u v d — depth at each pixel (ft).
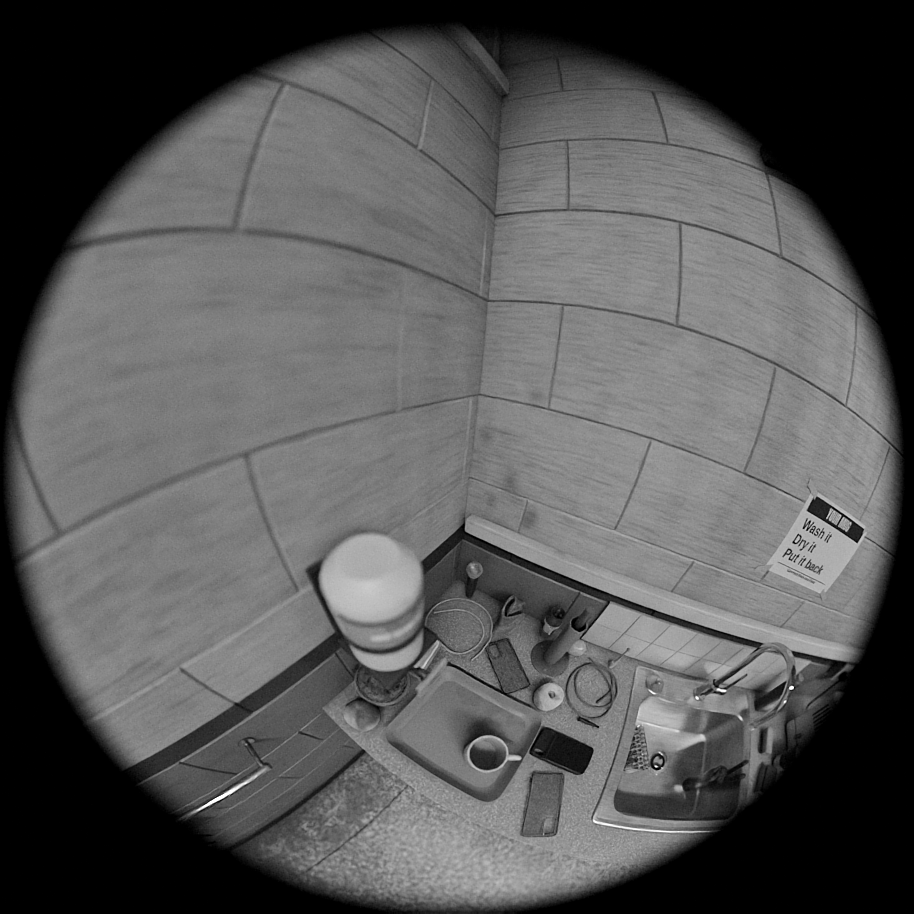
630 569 1.576
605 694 1.434
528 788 0.800
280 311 0.589
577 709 1.359
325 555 1.074
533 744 1.123
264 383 0.641
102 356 0.184
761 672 0.762
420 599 0.975
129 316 0.214
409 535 1.651
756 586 0.912
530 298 1.387
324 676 1.241
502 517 2.125
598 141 0.564
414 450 1.422
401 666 1.082
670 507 1.293
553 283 1.265
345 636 0.970
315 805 1.191
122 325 0.206
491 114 0.645
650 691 1.324
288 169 0.323
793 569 0.674
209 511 0.577
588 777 0.787
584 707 1.364
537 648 1.956
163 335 0.321
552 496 1.797
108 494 0.269
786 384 0.588
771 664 0.695
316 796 1.348
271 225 0.415
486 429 1.932
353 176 0.494
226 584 0.654
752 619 0.915
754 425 0.810
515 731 1.243
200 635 0.544
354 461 1.081
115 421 0.266
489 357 1.710
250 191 0.293
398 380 1.153
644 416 1.251
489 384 1.788
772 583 0.810
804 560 0.603
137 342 0.263
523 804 0.684
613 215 0.848
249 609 0.750
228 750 0.525
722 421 0.948
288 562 0.902
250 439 0.657
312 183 0.414
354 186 0.525
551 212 1.040
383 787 1.784
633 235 0.850
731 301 0.668
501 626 2.099
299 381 0.745
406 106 0.362
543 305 1.361
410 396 1.250
